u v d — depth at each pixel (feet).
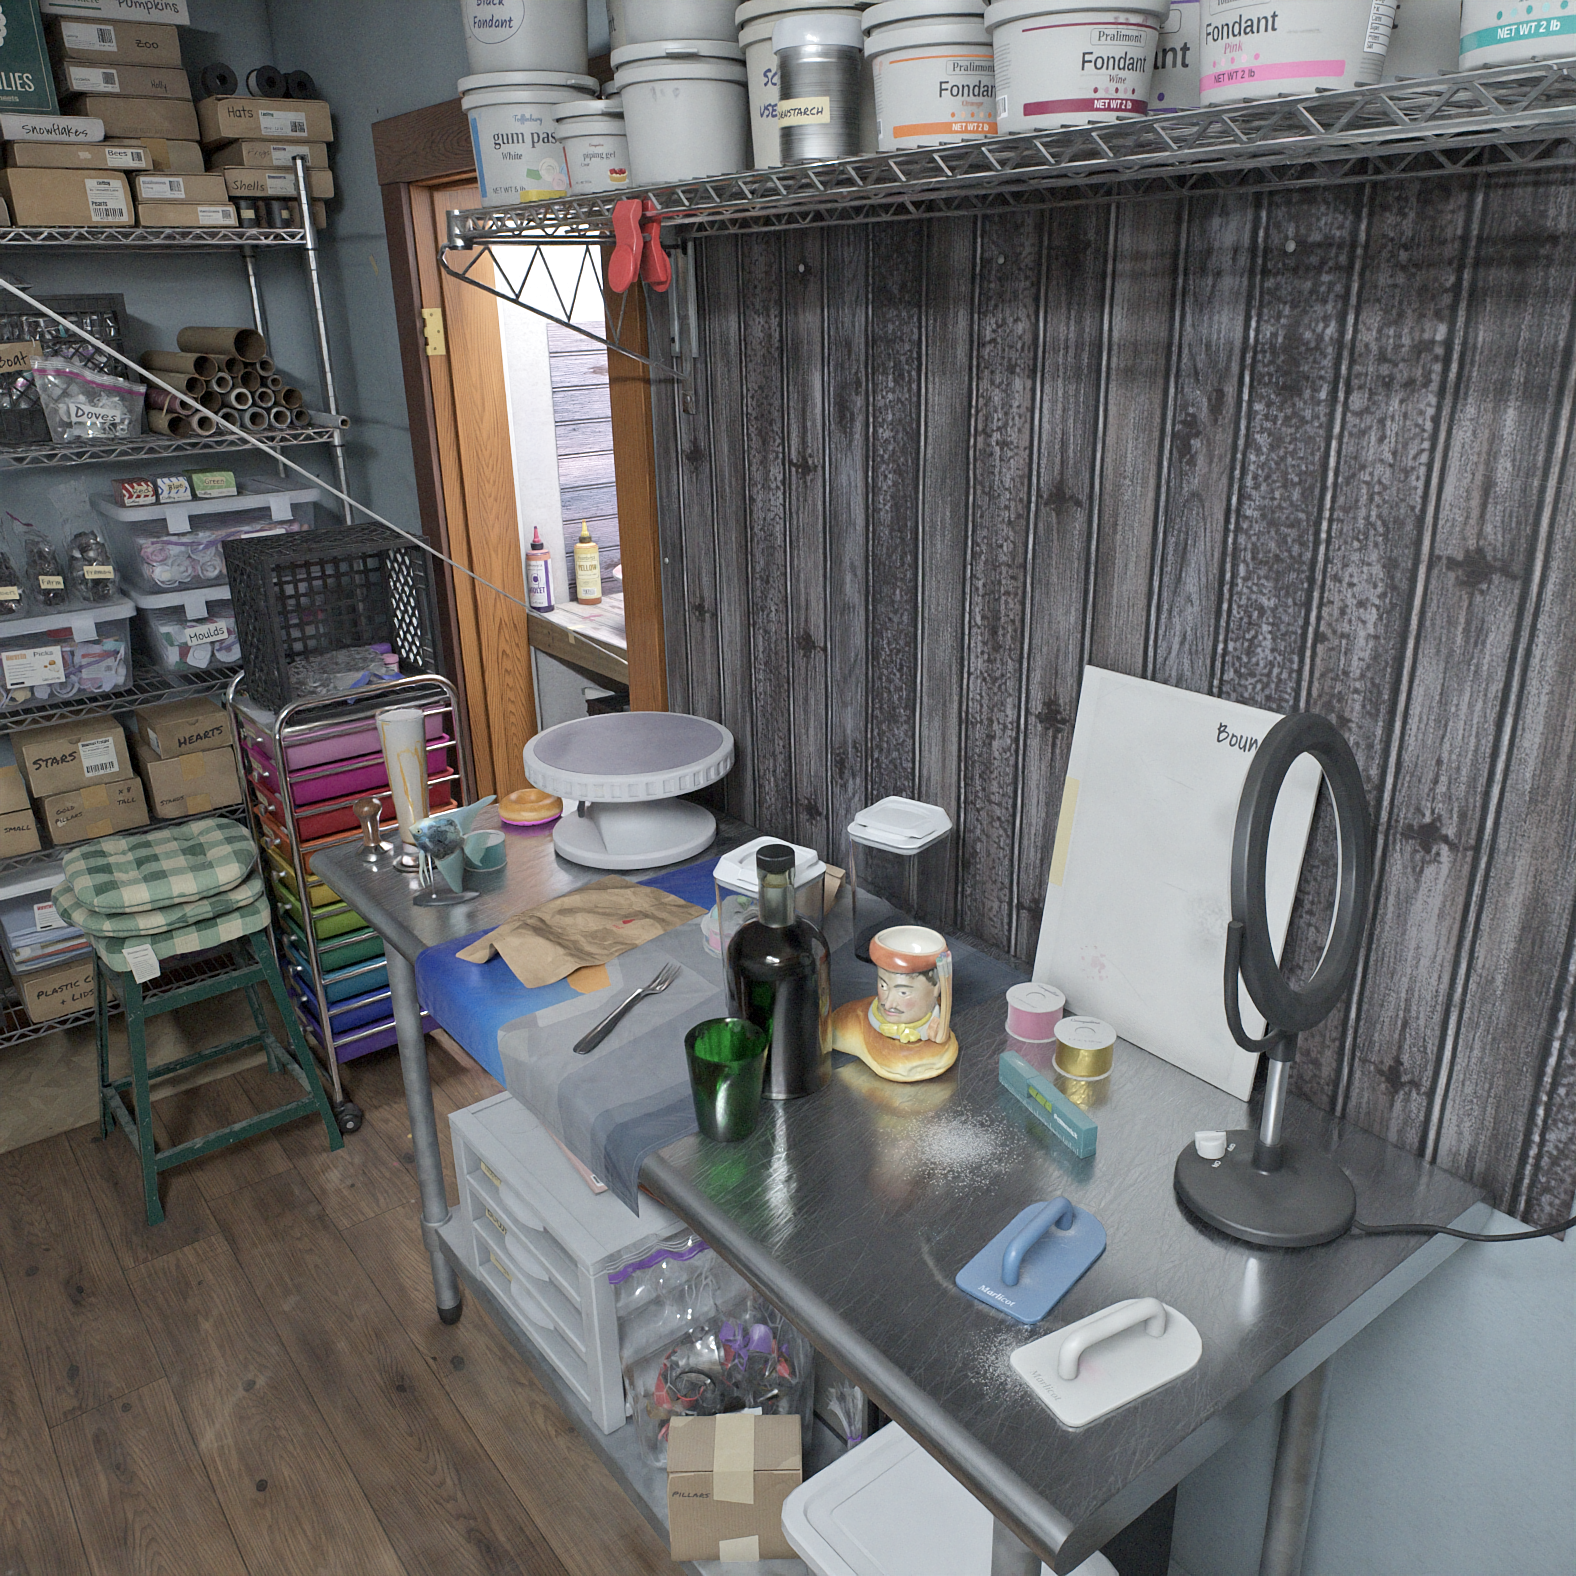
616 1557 6.167
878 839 5.159
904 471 5.432
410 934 5.814
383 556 9.289
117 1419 7.007
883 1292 3.670
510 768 10.169
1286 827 4.266
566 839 6.551
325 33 9.040
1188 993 4.616
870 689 5.940
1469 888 3.905
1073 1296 3.637
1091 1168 4.158
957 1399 3.312
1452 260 3.529
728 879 4.840
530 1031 5.011
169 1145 9.276
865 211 5.193
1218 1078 4.546
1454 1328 4.312
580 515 10.038
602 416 9.926
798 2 3.868
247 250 9.997
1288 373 3.981
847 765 6.203
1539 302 3.385
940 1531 4.540
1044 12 3.042
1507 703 3.690
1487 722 3.747
